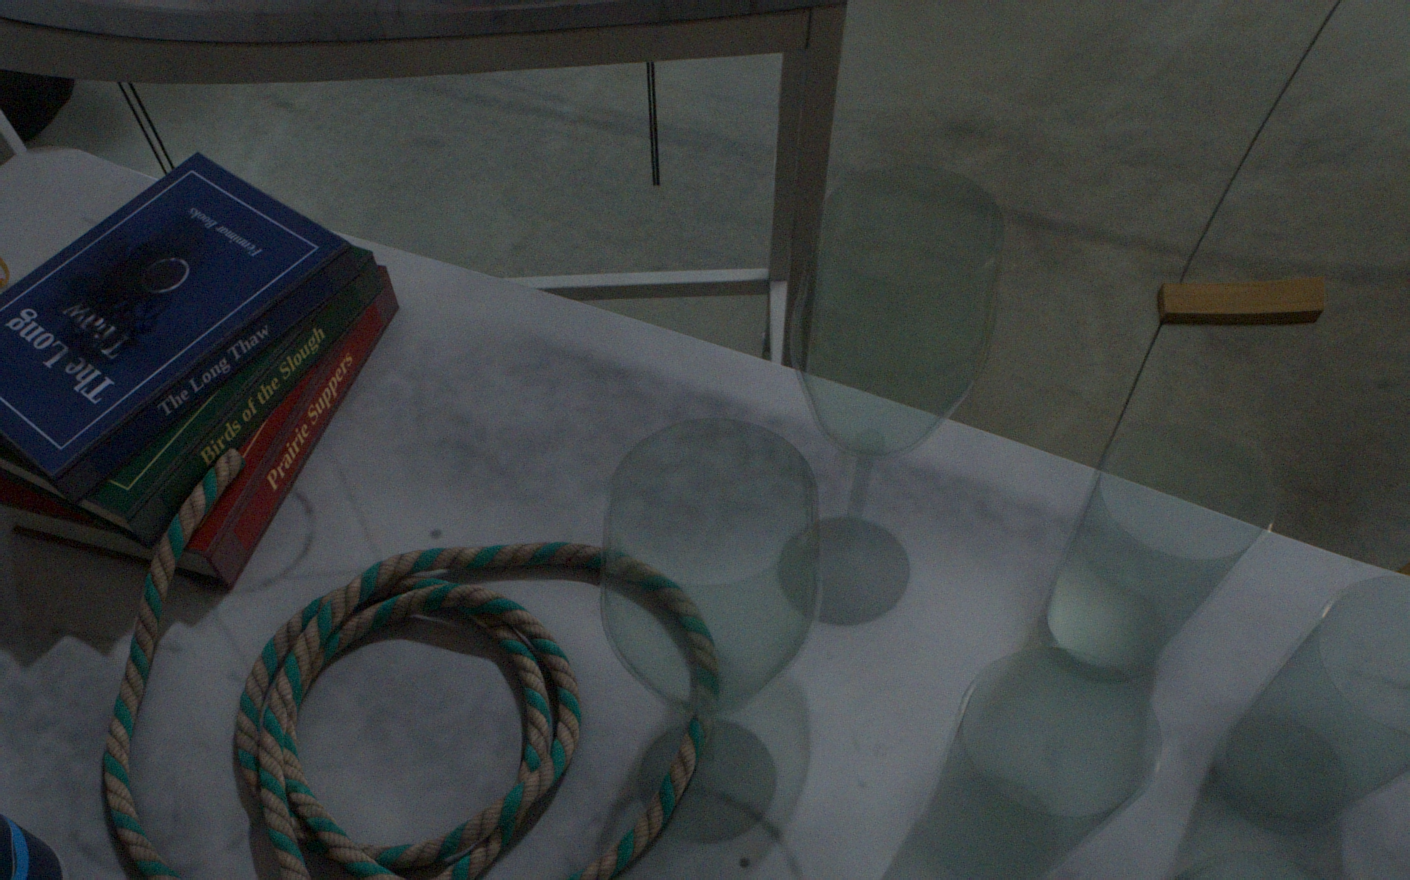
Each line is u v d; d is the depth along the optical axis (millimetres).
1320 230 1545
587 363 583
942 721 479
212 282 524
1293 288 1488
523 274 1667
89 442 489
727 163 1730
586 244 1681
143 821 498
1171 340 1500
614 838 472
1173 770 460
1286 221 1560
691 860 465
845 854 459
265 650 514
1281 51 1675
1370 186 1560
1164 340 1501
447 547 543
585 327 593
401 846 468
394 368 595
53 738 521
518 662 500
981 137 1700
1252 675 474
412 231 1734
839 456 542
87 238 547
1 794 511
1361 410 1421
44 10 790
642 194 1717
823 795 471
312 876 479
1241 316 1488
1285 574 492
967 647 493
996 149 1686
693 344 581
